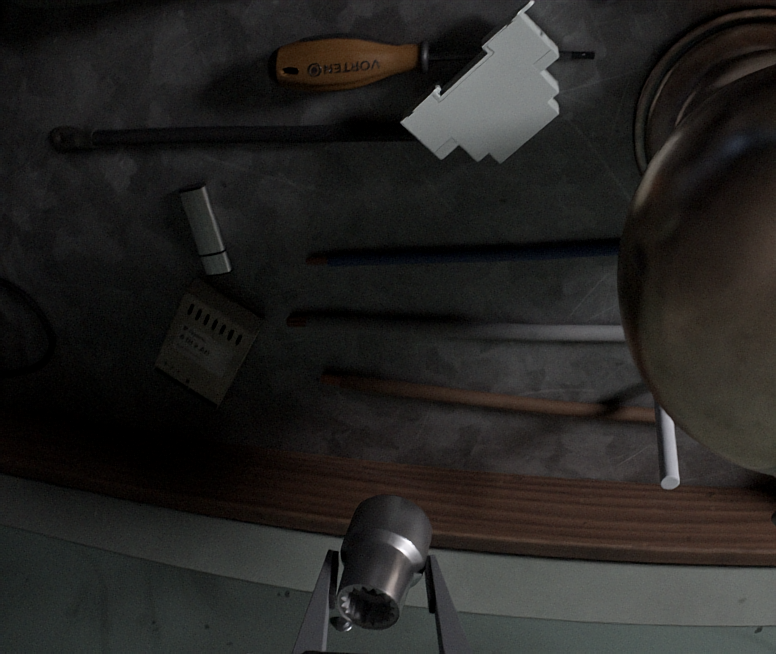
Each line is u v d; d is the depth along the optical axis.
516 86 0.417
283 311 0.541
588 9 0.414
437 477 0.605
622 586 0.561
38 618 0.456
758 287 0.257
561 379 0.560
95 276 0.534
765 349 0.268
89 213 0.503
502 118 0.428
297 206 0.494
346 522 0.561
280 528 0.585
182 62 0.438
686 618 0.537
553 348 0.545
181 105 0.455
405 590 0.248
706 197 0.258
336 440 0.609
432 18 0.421
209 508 0.567
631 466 0.604
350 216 0.496
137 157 0.477
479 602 0.543
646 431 0.583
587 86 0.440
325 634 0.216
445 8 0.418
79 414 0.620
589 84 0.440
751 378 0.276
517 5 0.415
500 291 0.522
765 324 0.263
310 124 0.461
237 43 0.431
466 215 0.492
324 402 0.587
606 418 0.565
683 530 0.571
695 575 0.571
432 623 0.502
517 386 0.566
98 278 0.535
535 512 0.581
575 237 0.496
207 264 0.512
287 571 0.551
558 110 0.431
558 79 0.439
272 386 0.582
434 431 0.596
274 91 0.449
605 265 0.506
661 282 0.276
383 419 0.592
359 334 0.549
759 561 0.560
